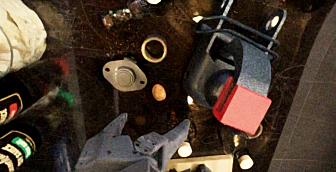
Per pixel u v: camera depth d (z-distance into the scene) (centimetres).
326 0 24.5
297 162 136.6
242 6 25.2
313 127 124.4
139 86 26.9
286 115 32.6
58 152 33.5
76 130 31.8
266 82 17.5
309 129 125.0
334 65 107.3
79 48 26.4
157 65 28.0
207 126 32.7
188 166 34.4
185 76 25.9
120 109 30.6
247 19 26.0
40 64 27.0
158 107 30.8
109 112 30.7
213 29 21.4
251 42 21.1
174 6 24.9
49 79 28.0
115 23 23.5
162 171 18.4
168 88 29.5
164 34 26.2
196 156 35.3
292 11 25.8
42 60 26.8
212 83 20.2
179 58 27.7
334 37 101.1
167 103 30.6
